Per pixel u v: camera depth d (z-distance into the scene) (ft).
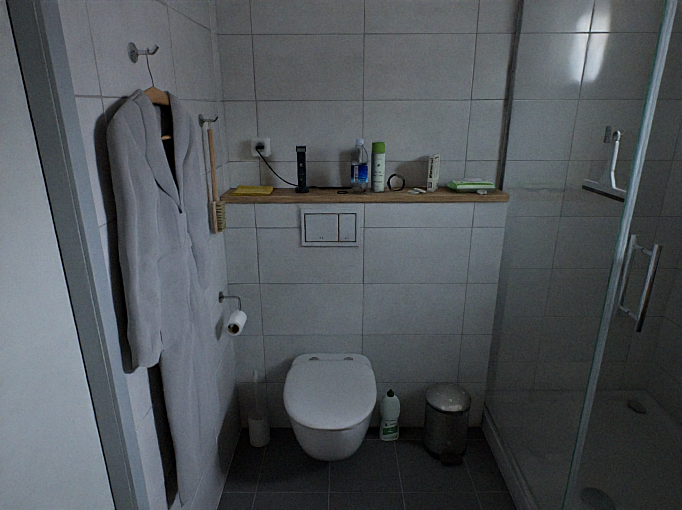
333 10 5.779
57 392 2.800
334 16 5.802
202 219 4.488
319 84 6.066
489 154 6.358
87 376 3.137
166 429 4.107
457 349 6.700
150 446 3.762
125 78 3.342
